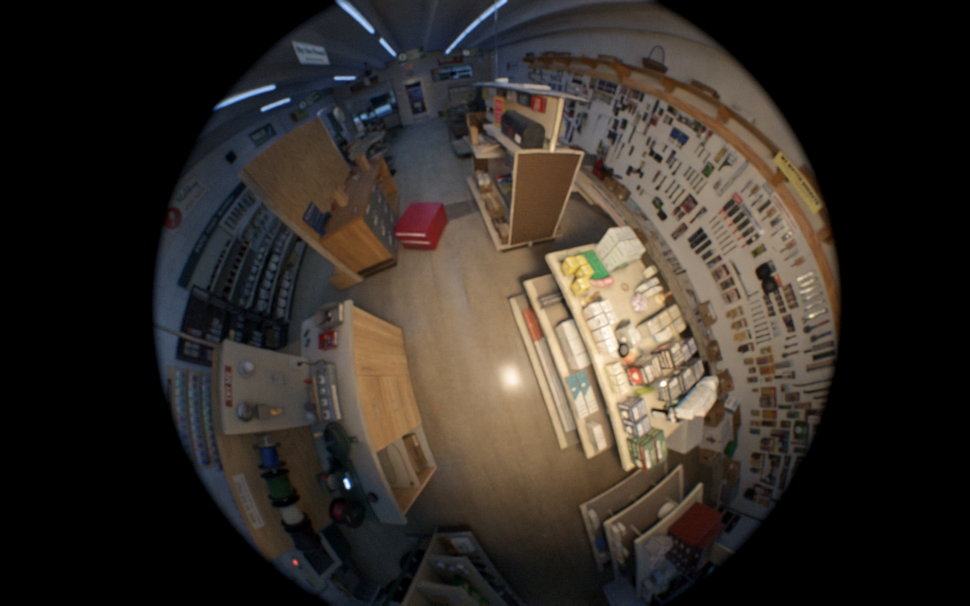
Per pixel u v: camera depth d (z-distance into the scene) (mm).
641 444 552
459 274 2008
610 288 1000
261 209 1195
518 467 1284
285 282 1785
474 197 2358
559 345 1226
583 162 2543
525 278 1981
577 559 645
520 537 911
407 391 1362
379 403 931
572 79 1509
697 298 1594
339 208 1334
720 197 831
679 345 693
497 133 1111
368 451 621
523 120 808
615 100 1312
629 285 1009
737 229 740
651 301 967
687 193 1268
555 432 1309
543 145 1011
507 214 2195
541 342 1546
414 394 1545
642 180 1879
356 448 618
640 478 986
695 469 907
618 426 709
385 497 517
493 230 2089
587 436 978
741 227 683
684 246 1646
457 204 2461
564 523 961
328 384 686
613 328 909
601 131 2024
